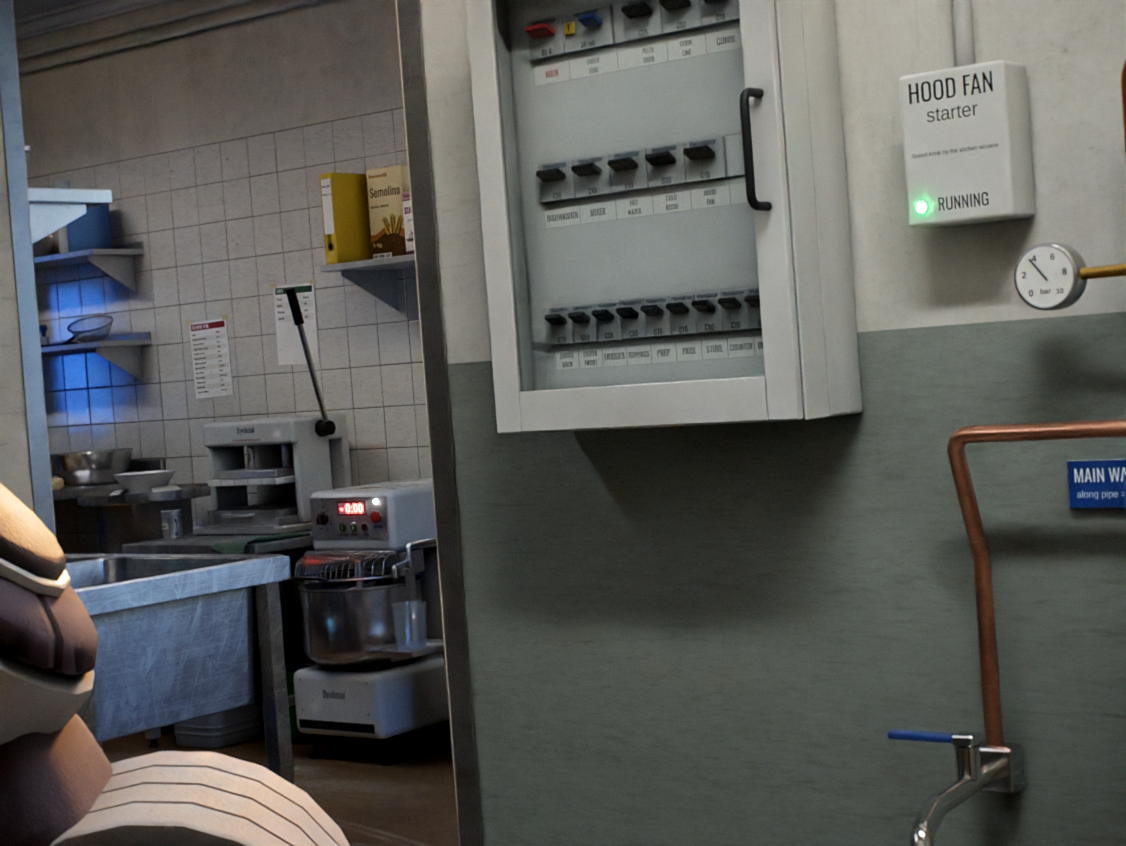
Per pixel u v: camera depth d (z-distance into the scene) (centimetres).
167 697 366.7
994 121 199.9
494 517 253.0
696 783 236.2
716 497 231.6
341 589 662.1
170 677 367.2
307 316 726.5
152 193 775.8
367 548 637.3
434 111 254.7
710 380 213.9
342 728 631.2
